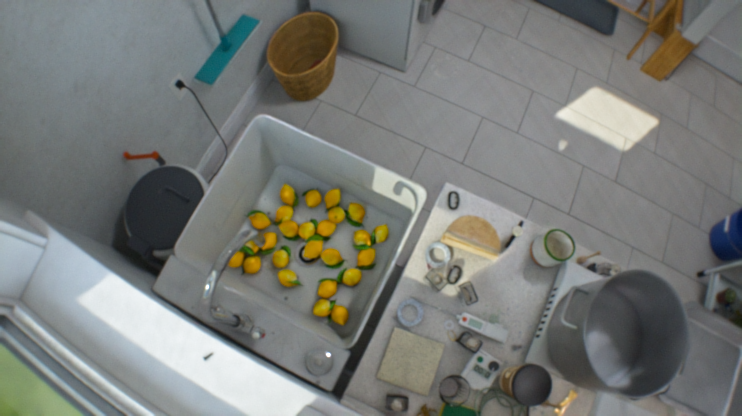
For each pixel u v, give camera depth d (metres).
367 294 1.408
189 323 0.742
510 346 1.022
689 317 1.037
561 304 0.939
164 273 1.102
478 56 2.362
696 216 2.109
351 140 2.179
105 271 0.764
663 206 2.120
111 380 0.684
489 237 1.021
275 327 1.071
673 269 2.015
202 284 1.097
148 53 1.325
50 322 0.726
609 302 0.970
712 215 2.114
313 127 2.196
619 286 0.949
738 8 1.993
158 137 1.595
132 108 1.376
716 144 2.259
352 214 1.439
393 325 1.033
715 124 2.304
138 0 1.160
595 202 2.115
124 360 0.714
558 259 0.992
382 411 0.970
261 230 1.463
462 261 1.085
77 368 0.644
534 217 2.081
